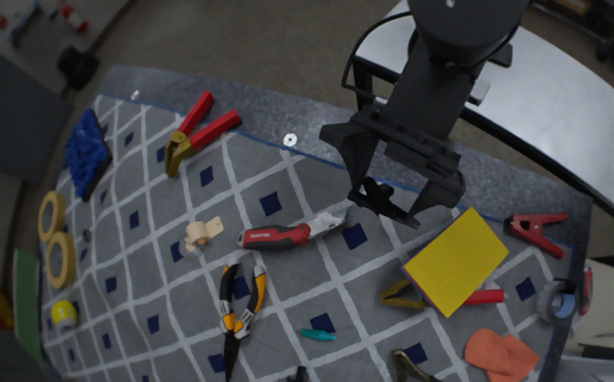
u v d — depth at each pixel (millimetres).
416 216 365
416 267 286
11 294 942
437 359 314
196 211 363
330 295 336
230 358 294
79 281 317
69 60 1260
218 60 1521
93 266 314
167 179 377
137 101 426
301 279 341
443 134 195
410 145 169
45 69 1149
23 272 287
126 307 299
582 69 470
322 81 1453
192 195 370
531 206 371
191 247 344
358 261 349
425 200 221
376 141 268
